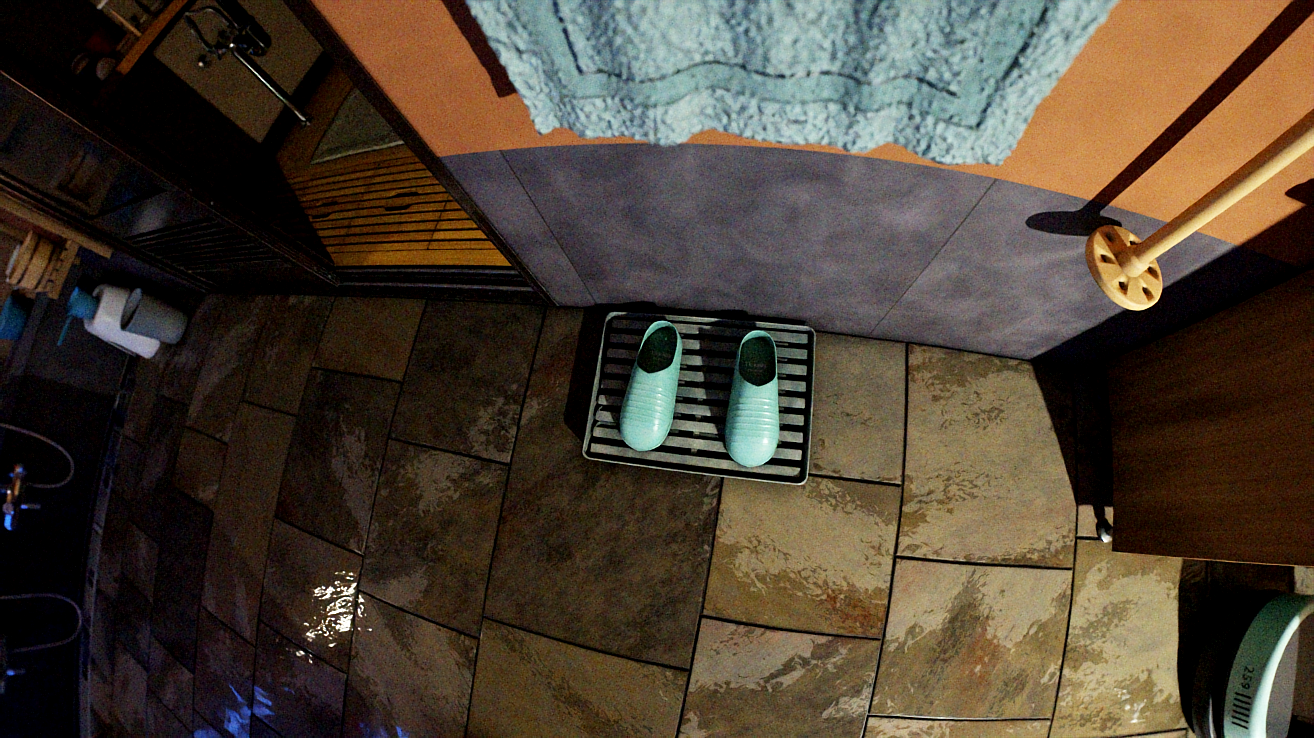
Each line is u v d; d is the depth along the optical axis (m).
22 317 0.905
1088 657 0.586
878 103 0.236
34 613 0.914
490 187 0.577
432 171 0.567
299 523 0.976
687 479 0.842
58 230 0.772
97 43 0.634
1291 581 0.468
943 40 0.187
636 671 0.758
